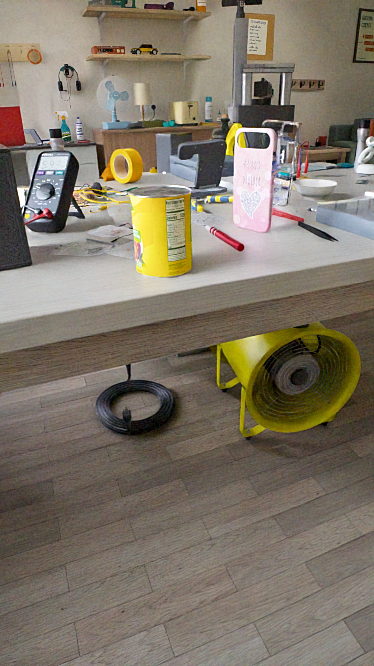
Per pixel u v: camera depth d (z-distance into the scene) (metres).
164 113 3.630
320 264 0.564
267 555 0.982
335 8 3.752
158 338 0.571
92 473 1.220
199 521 1.070
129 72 3.385
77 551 1.001
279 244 0.647
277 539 1.019
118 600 0.896
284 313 0.636
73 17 3.074
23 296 0.491
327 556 0.975
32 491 1.164
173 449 1.300
